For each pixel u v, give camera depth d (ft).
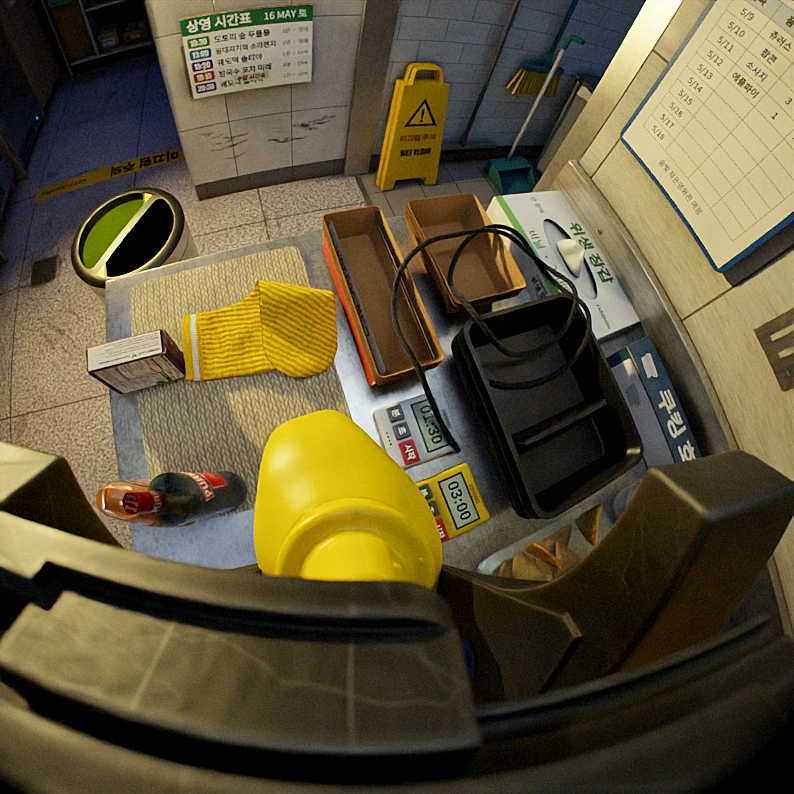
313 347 1.354
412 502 0.347
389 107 4.893
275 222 5.266
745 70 0.723
